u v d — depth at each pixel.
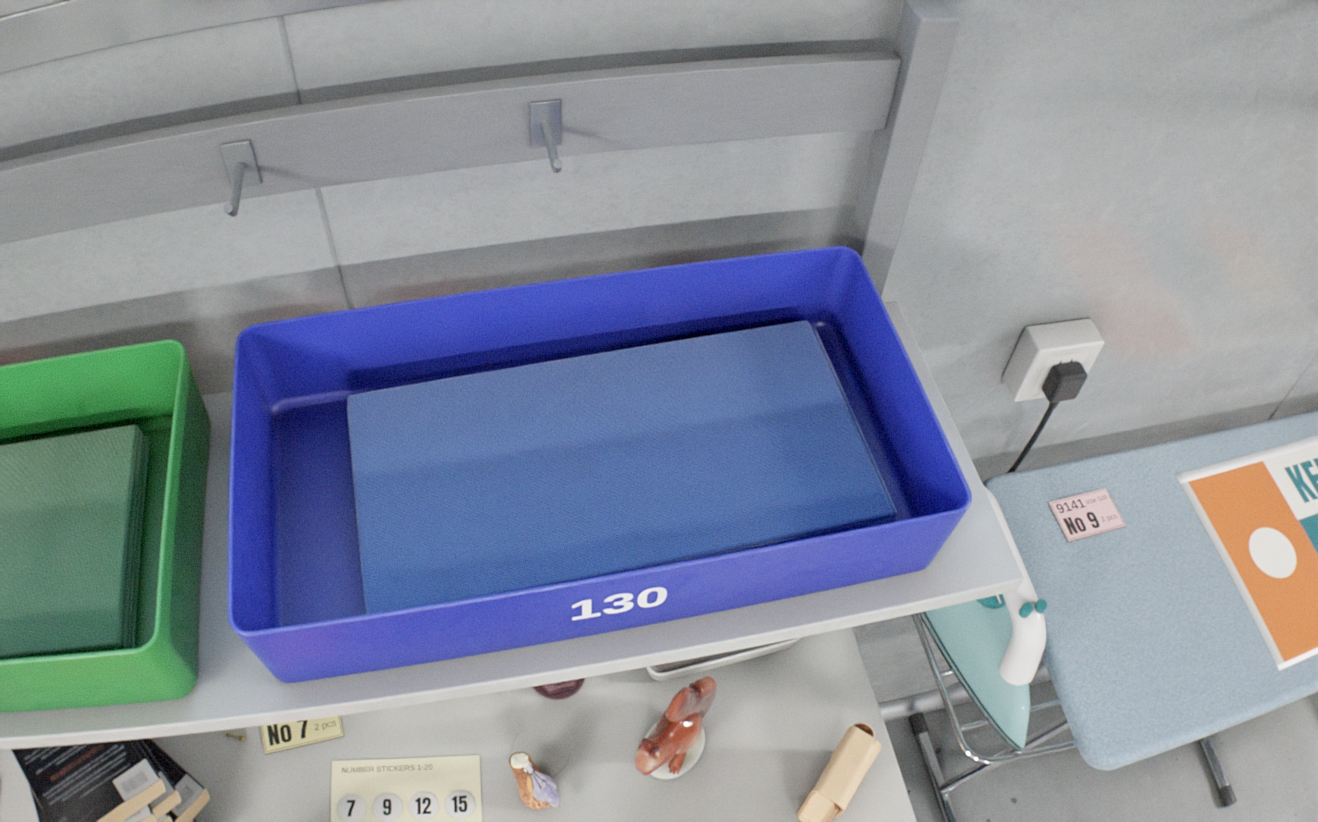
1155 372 1.155
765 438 0.708
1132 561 1.110
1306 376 1.267
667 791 0.959
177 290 0.734
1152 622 1.062
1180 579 1.097
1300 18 0.748
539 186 0.743
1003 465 1.244
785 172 0.786
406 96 0.612
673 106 0.660
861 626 1.549
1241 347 1.159
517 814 0.936
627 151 0.736
